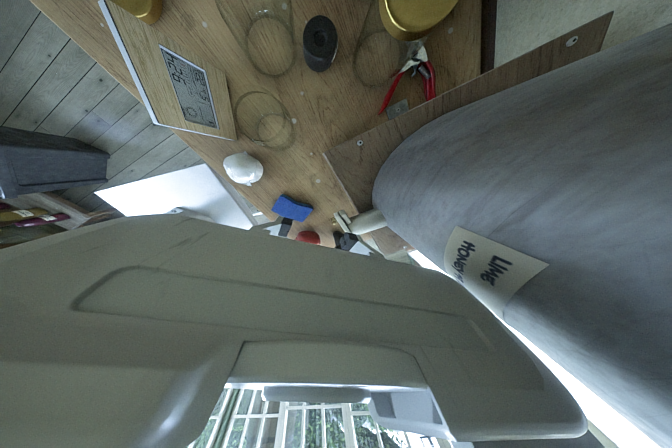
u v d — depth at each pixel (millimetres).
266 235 80
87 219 1010
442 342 53
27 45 683
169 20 208
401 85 254
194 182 391
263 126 287
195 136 295
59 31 660
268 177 349
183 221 70
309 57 214
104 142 927
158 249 52
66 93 785
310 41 201
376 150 187
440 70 244
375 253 110
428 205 111
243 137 297
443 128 124
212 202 428
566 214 51
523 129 69
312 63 222
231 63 235
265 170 338
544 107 67
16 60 710
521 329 76
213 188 402
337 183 361
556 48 137
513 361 52
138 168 1027
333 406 1293
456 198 89
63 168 837
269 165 332
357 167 200
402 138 180
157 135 909
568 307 51
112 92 786
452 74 247
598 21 128
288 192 373
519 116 75
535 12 179
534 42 192
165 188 400
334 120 283
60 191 1120
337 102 267
